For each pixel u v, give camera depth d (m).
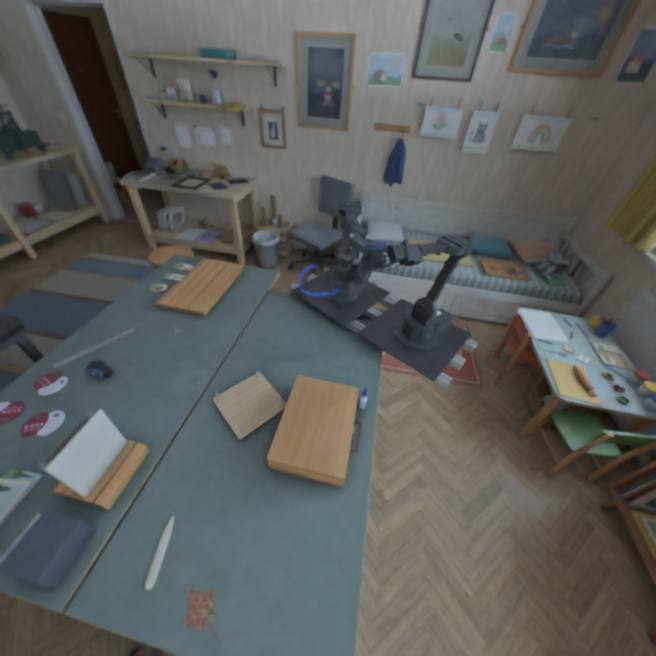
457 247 0.996
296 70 2.466
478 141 2.472
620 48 2.004
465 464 1.689
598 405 1.493
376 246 2.586
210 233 3.253
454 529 1.445
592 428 1.615
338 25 2.234
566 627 1.205
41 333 2.284
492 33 2.087
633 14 1.887
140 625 0.636
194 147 3.064
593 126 2.288
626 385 1.602
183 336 1.299
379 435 1.796
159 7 2.395
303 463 0.840
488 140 2.454
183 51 2.551
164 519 0.783
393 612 1.213
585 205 2.638
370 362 1.239
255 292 1.573
